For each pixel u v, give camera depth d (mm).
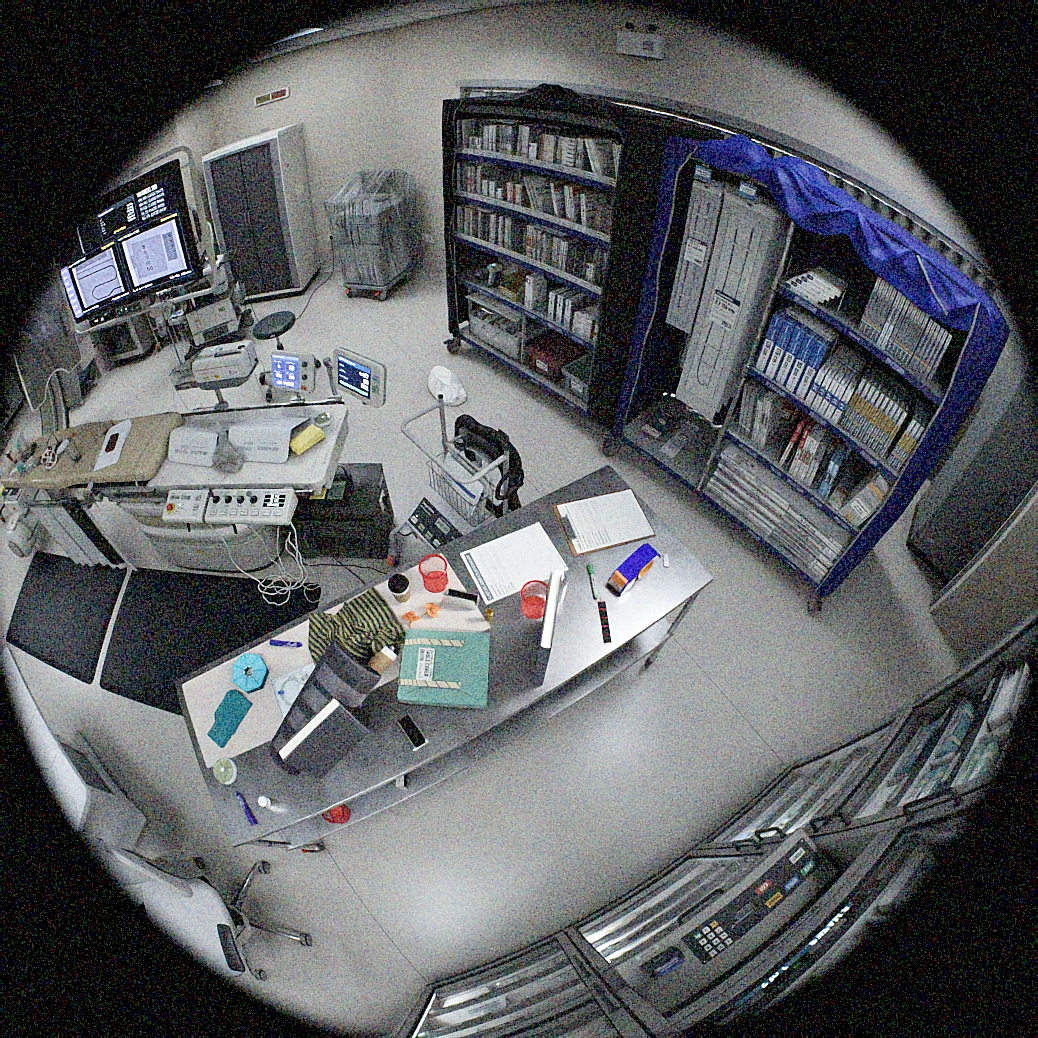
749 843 1256
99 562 2506
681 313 2247
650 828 1869
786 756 2038
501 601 1579
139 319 3636
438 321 4097
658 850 1801
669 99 1893
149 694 2036
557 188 2225
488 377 3614
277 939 1390
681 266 2068
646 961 723
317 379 3599
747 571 2692
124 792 1642
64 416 2624
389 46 2673
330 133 3453
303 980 1267
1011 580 1801
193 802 1745
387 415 3343
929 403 1836
